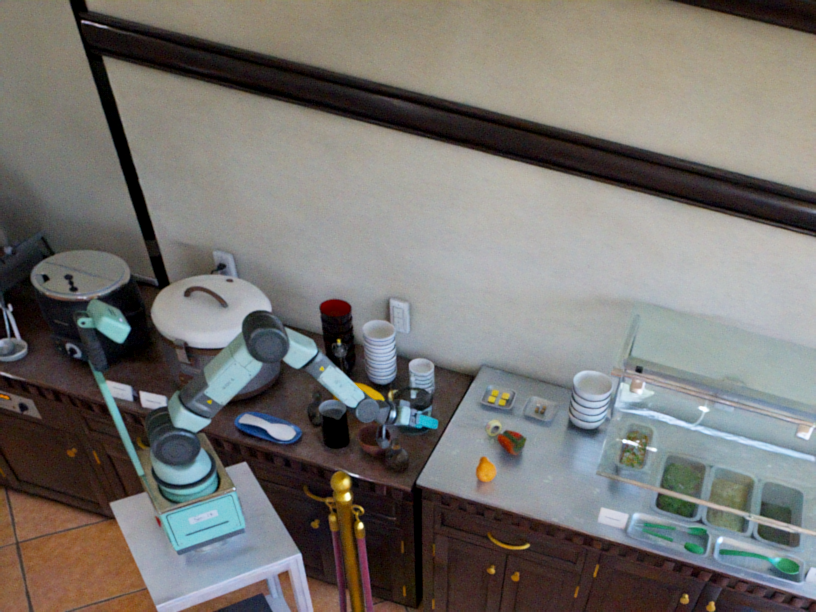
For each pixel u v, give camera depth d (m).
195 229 2.708
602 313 2.531
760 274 2.290
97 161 2.585
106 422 2.675
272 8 2.092
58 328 2.538
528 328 2.651
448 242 2.484
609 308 2.510
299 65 2.173
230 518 2.088
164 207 2.673
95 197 2.698
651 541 2.349
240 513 2.099
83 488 3.042
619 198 2.231
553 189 2.263
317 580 3.183
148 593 3.040
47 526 3.181
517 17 1.954
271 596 2.923
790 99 1.930
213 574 2.129
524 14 1.945
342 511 2.326
